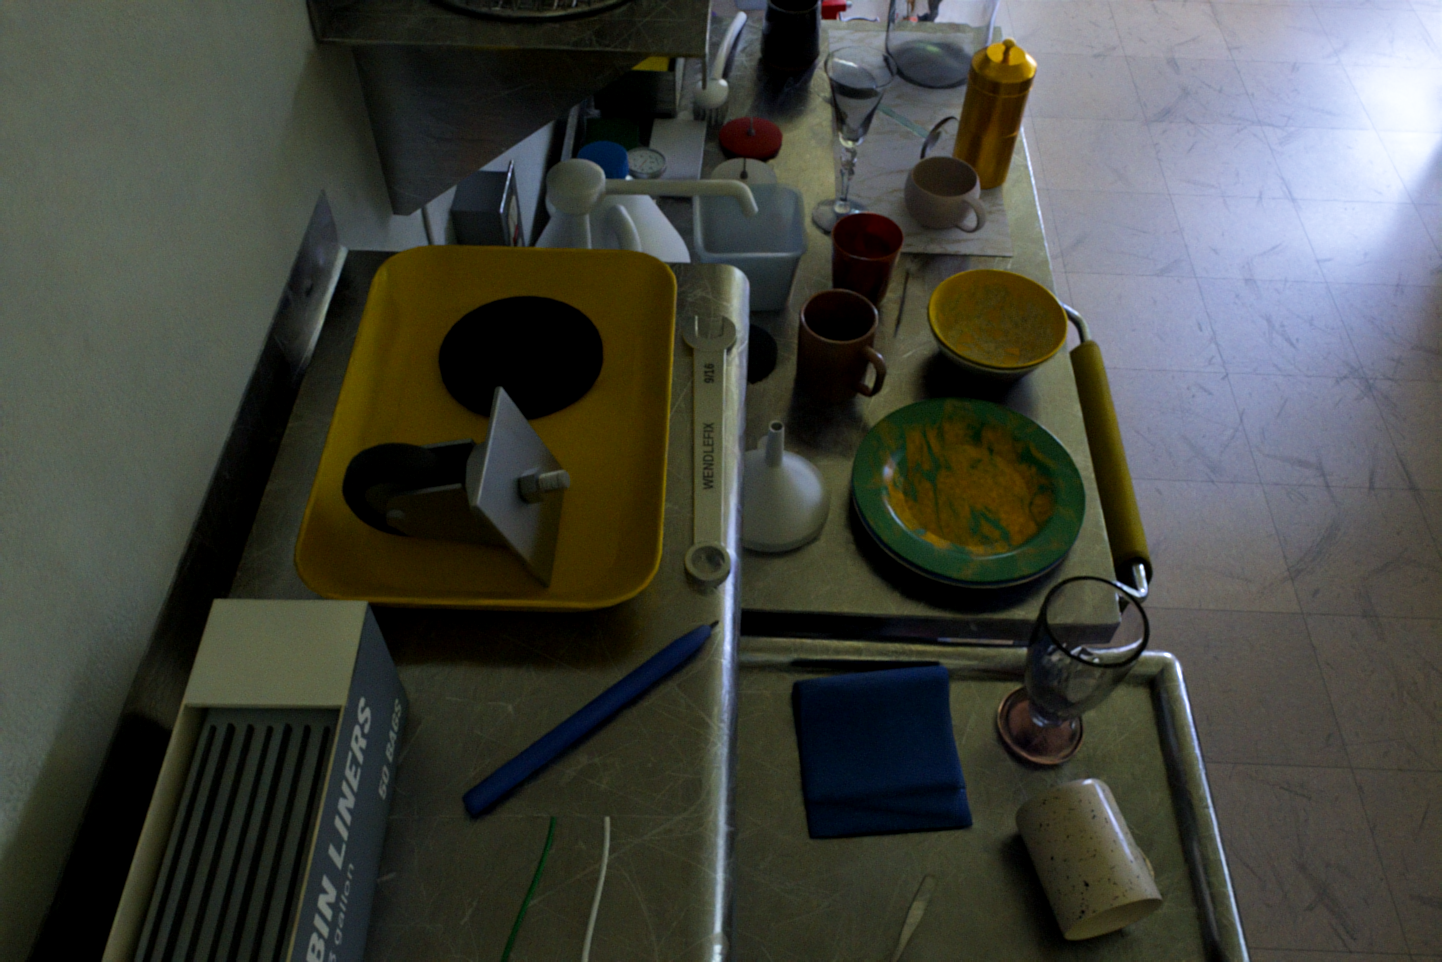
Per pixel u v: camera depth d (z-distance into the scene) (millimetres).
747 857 969
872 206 1456
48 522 414
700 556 576
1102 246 2784
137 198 466
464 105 740
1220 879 946
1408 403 2491
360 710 449
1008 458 1192
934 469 1184
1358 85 3220
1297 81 3226
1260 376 2531
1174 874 967
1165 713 1043
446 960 456
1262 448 2406
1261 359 2563
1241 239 2810
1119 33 3357
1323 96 3184
